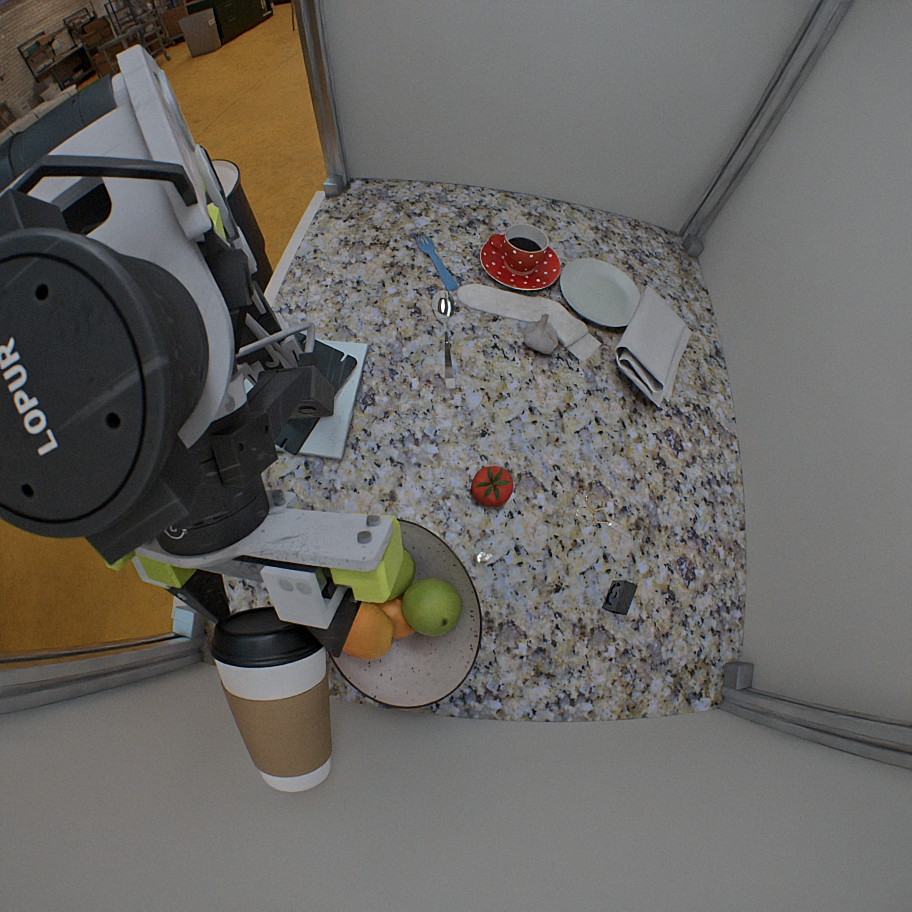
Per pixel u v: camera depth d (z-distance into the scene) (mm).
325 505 539
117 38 2150
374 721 403
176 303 67
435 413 590
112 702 243
